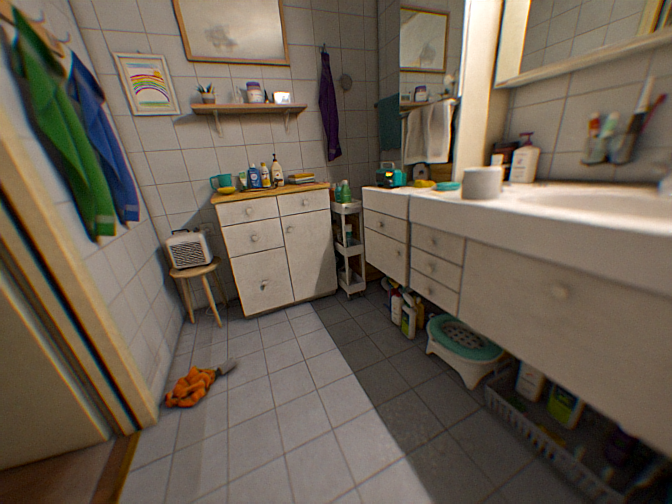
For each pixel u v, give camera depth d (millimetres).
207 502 788
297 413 1040
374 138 2046
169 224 1644
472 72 982
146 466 901
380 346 1358
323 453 890
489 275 777
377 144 2073
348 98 1861
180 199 1626
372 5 1731
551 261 597
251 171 1657
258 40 1523
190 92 1477
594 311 552
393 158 1953
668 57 704
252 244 1494
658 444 504
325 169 1959
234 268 1495
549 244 592
